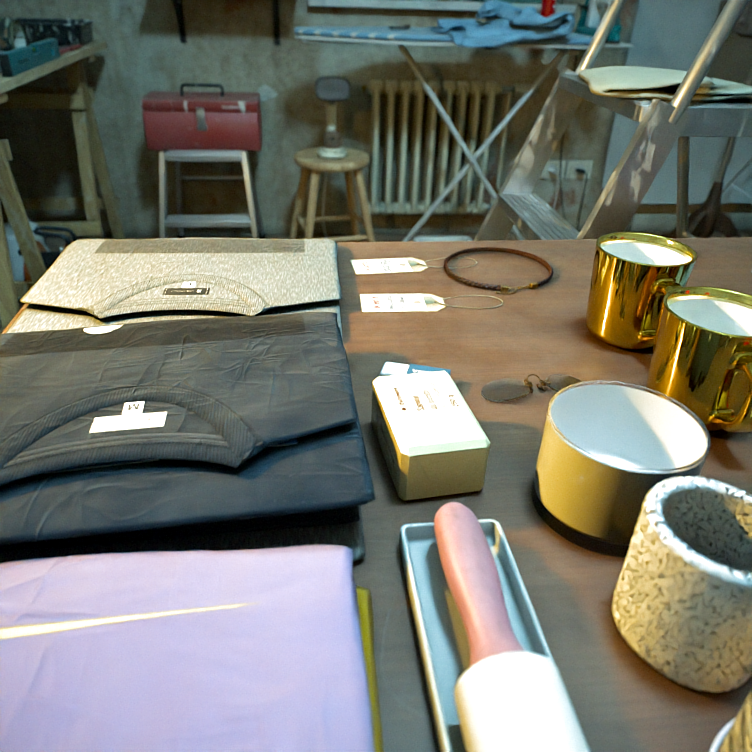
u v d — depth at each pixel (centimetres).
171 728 26.8
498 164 290.2
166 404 44.3
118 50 258.1
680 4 270.3
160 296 65.8
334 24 261.8
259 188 292.4
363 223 263.6
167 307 63.7
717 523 34.5
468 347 62.0
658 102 91.4
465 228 313.3
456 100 277.3
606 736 30.5
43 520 35.9
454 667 32.9
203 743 26.3
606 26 117.9
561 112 125.6
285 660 29.6
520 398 54.7
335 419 42.4
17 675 28.6
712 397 48.5
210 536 39.3
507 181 132.6
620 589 34.9
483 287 73.5
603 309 60.9
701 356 47.3
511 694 26.6
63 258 73.3
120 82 264.1
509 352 61.4
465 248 84.5
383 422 46.0
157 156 280.4
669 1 269.2
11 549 37.5
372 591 37.2
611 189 96.7
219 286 68.3
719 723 31.2
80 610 31.6
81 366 48.9
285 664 29.4
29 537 35.1
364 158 248.5
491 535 40.5
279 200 296.2
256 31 260.0
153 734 26.6
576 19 270.9
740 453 49.2
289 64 267.6
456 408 45.2
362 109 279.8
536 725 25.5
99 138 254.1
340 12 259.9
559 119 126.3
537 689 26.8
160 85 266.3
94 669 29.0
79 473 39.2
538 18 213.0
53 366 48.9
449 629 34.8
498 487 45.1
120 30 254.7
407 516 42.4
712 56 88.8
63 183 281.9
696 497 34.3
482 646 30.0
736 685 32.3
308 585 33.3
